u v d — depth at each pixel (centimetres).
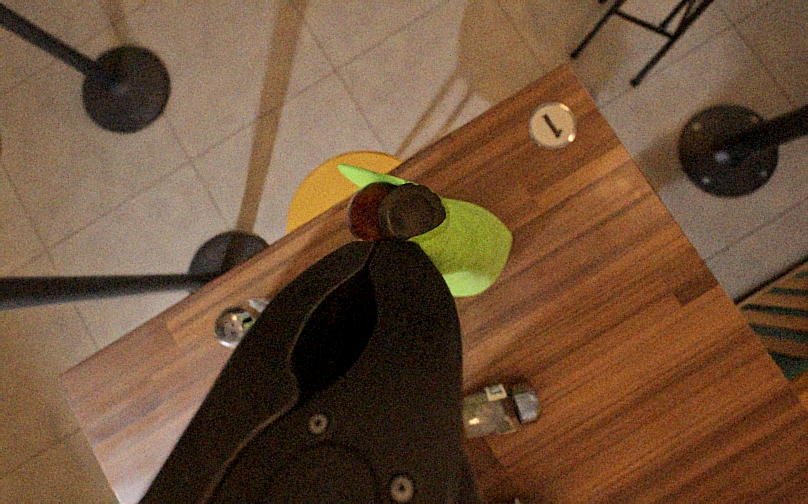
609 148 36.1
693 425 34.0
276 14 117.9
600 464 34.2
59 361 114.1
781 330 79.0
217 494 6.4
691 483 33.7
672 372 34.4
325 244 37.0
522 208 36.2
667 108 109.4
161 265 114.4
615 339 34.9
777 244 105.2
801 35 108.7
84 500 110.8
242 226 113.9
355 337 13.2
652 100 109.8
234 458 7.0
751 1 110.2
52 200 117.7
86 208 117.0
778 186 106.2
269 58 117.1
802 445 33.4
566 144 36.4
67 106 119.6
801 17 109.1
